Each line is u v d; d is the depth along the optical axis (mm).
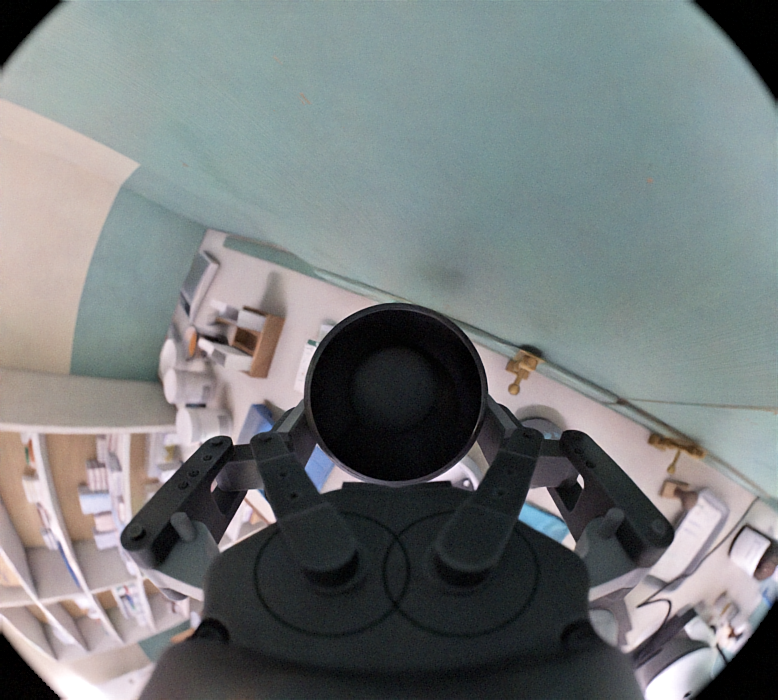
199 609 981
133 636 444
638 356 105
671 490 186
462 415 126
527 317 164
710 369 56
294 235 241
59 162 208
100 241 436
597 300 88
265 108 60
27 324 284
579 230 59
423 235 124
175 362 581
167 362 635
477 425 103
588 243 61
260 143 84
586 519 52
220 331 603
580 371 219
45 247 280
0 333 194
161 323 727
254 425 505
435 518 53
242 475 82
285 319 510
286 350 498
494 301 170
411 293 282
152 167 141
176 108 59
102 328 533
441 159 63
